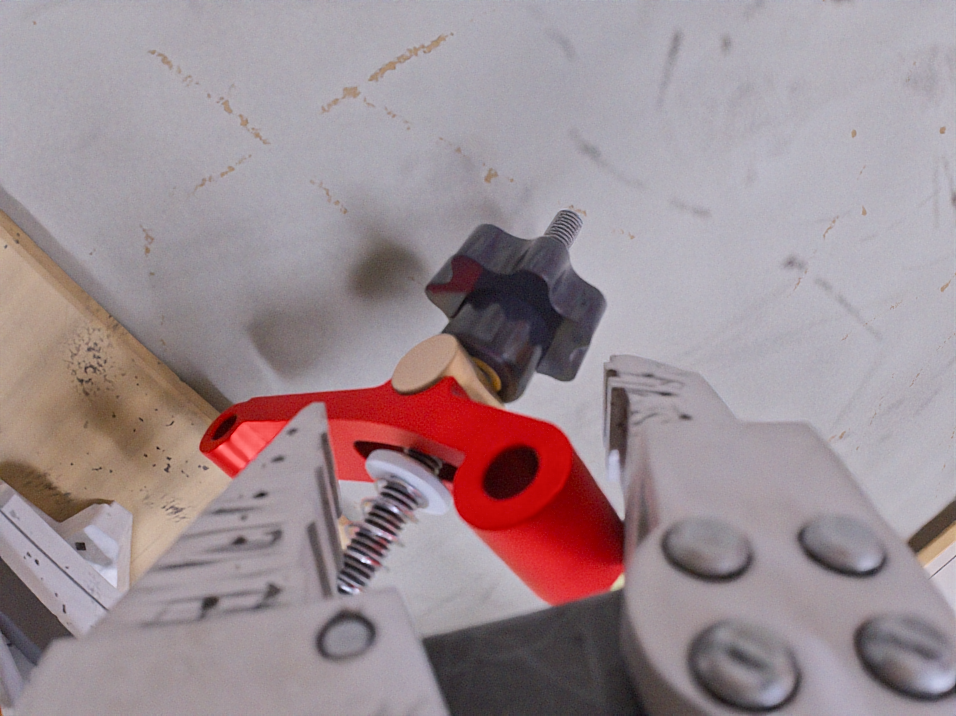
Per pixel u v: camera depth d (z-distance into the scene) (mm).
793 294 207
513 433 82
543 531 71
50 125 134
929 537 297
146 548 176
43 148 136
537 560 74
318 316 171
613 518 81
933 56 182
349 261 167
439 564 217
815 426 236
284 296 167
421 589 220
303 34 141
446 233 171
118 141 140
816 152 187
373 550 95
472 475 80
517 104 161
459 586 224
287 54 142
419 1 144
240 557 55
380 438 109
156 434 163
